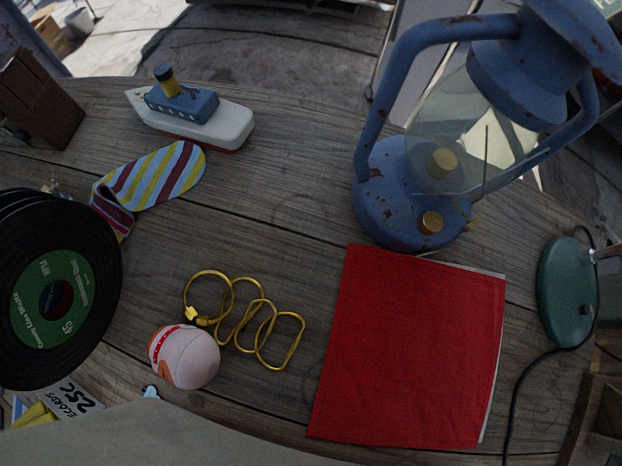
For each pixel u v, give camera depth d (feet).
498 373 0.770
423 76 2.470
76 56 4.659
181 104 0.781
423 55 2.310
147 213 0.907
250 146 0.967
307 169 0.943
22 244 0.406
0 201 0.409
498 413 0.733
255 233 0.888
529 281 0.846
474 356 0.779
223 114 0.851
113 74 4.332
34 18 3.463
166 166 0.943
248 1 4.132
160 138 0.984
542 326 0.803
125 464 0.217
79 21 4.303
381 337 0.801
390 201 0.737
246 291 0.844
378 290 0.835
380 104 0.461
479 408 0.736
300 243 0.880
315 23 4.587
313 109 1.010
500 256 0.870
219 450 0.362
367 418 0.741
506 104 0.306
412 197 0.704
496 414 0.733
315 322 0.822
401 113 3.204
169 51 4.423
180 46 4.451
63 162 0.974
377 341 0.798
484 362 0.773
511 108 0.305
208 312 0.828
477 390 0.752
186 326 0.746
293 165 0.947
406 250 0.813
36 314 0.471
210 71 4.214
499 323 0.803
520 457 0.678
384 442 0.720
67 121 0.933
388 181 0.740
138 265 0.862
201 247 0.877
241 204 0.912
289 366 0.791
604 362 2.289
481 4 1.297
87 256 0.629
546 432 0.694
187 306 0.812
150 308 0.829
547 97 0.264
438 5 1.729
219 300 0.837
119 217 0.880
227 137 0.828
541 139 3.988
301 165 0.947
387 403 0.751
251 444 0.434
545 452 0.686
